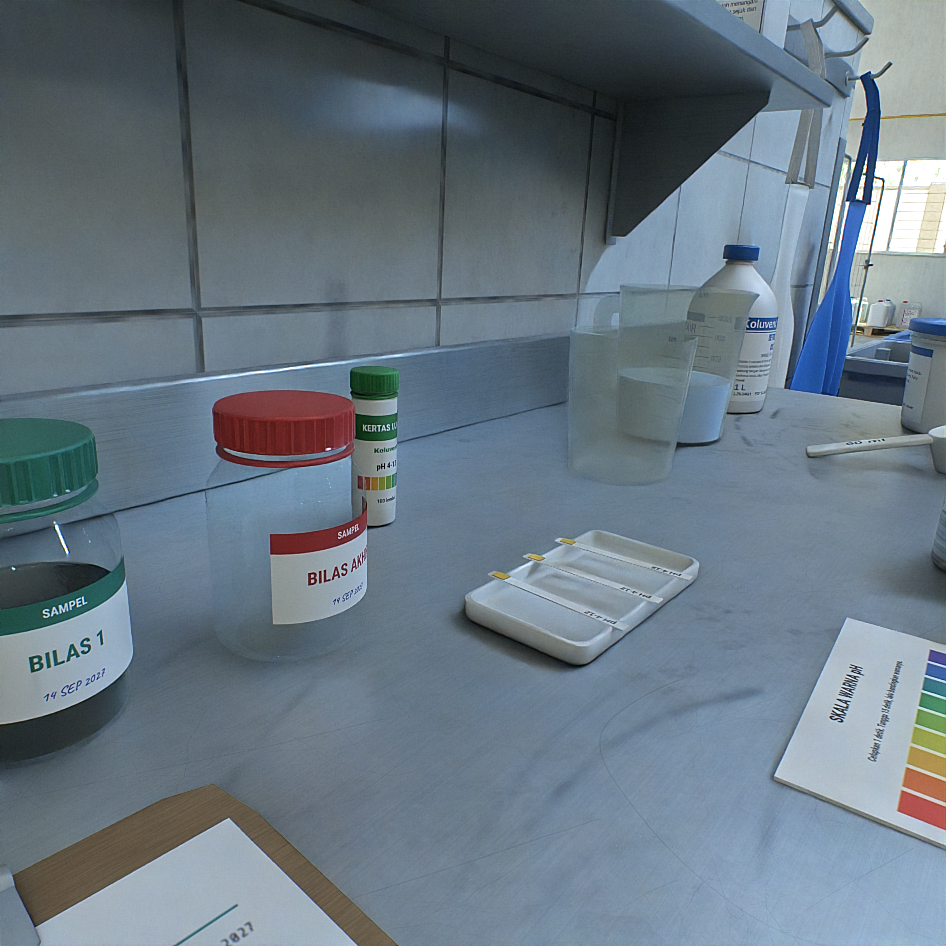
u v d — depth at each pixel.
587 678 0.318
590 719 0.290
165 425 0.488
